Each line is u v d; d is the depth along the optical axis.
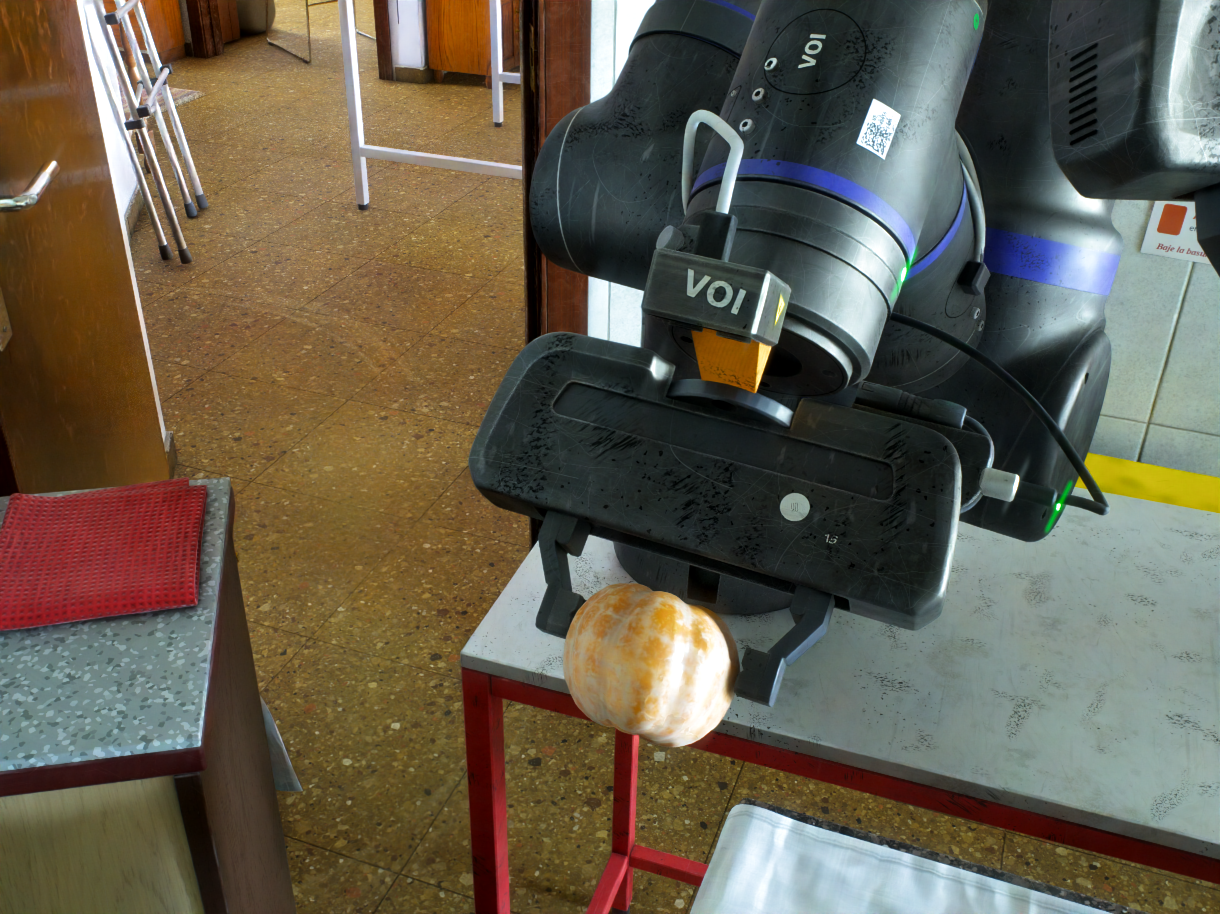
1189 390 1.770
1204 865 0.806
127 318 1.706
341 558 2.377
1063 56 0.331
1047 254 0.785
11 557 0.863
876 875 0.626
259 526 2.467
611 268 0.697
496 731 0.985
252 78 5.526
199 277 3.556
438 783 1.878
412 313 3.365
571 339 0.509
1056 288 0.792
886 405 0.492
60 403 1.359
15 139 1.266
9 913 0.780
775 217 0.482
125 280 1.710
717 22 0.681
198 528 0.898
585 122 0.694
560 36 1.689
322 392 2.962
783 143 0.491
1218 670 0.937
